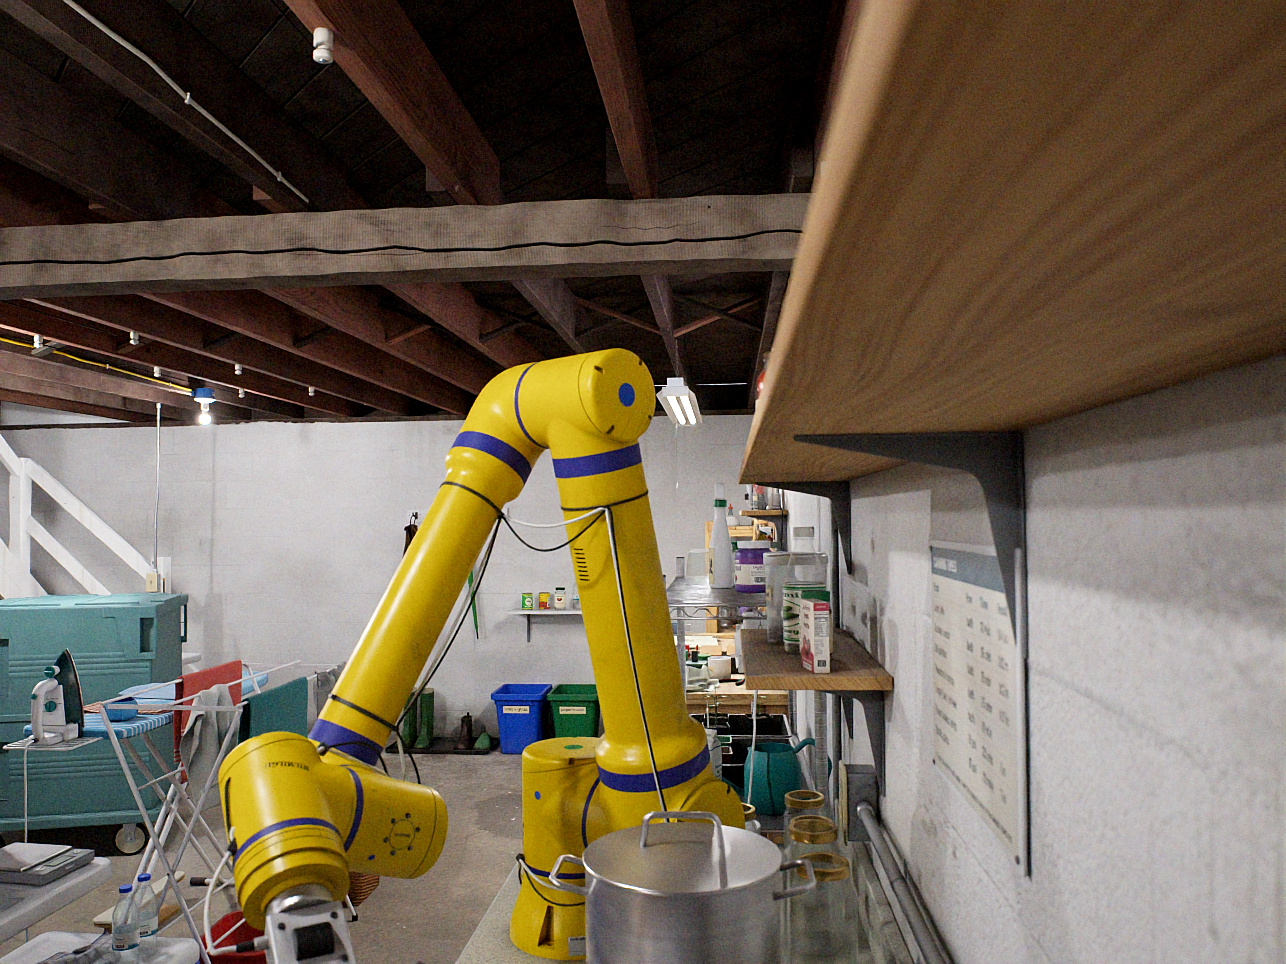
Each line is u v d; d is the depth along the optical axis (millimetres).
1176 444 471
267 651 6778
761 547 2232
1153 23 118
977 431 716
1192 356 376
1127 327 316
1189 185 178
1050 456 657
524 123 2228
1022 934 729
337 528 6766
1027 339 337
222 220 2264
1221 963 428
